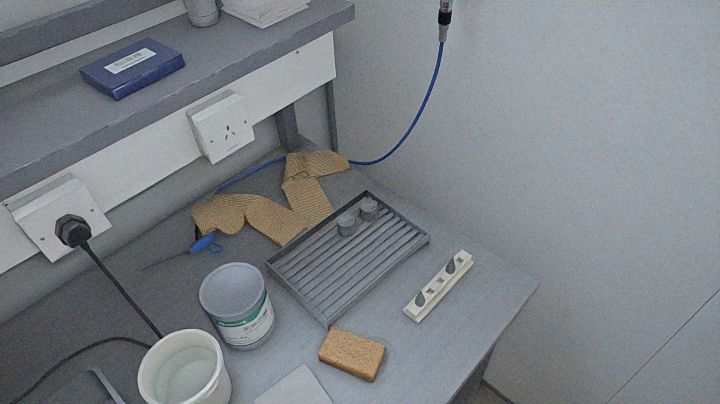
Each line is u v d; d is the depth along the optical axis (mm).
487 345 863
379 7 1001
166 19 873
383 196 1134
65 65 724
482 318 901
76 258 980
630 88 732
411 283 961
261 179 1187
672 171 760
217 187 1171
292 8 817
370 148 1323
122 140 652
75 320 923
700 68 651
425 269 983
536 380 1405
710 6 604
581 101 802
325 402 797
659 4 642
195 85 685
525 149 943
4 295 902
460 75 952
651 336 991
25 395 819
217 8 807
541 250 1075
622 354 1083
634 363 1072
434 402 795
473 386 1267
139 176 702
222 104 716
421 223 1071
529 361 1373
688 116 697
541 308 1195
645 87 716
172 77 692
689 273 844
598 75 756
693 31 633
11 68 728
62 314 933
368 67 1135
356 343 842
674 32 649
